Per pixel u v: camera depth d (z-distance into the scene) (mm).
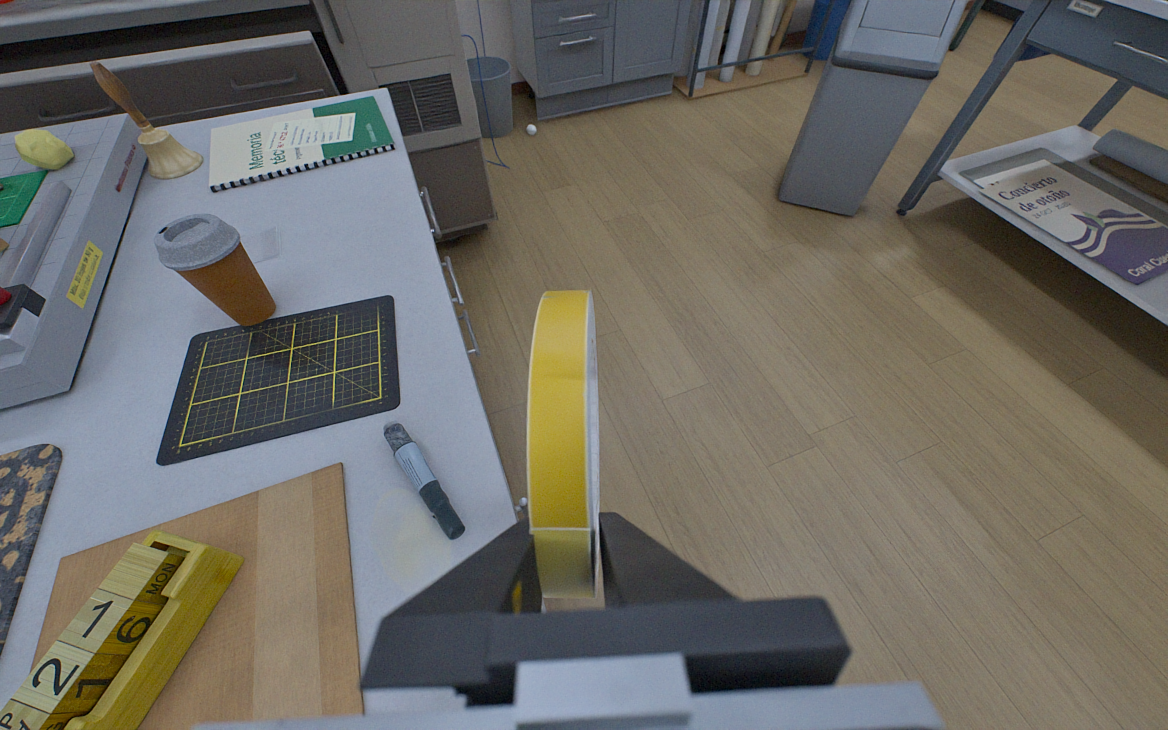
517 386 1557
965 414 1477
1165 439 1418
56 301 512
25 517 415
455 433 466
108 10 1001
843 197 2022
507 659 62
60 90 995
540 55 2335
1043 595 1164
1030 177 1867
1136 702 1034
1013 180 1855
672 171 2325
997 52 1730
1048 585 1178
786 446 1416
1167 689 1047
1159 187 1812
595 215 2115
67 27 997
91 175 648
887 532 1260
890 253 1941
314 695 335
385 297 578
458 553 397
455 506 421
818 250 1956
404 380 505
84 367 520
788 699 61
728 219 2089
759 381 1560
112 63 996
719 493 1330
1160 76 1263
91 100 1033
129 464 449
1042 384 1542
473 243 2005
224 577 371
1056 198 1780
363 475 440
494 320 1736
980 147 2434
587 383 136
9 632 364
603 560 141
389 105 891
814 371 1583
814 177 2006
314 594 375
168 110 1110
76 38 1071
